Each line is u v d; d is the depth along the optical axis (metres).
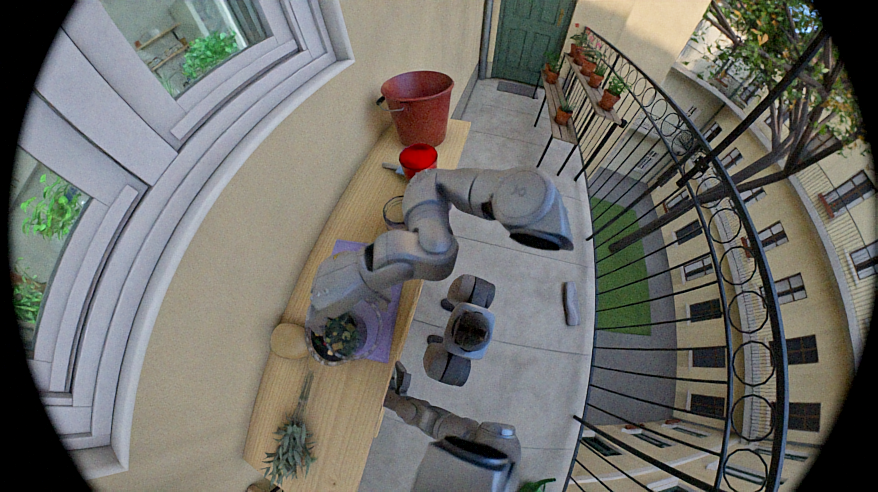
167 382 0.122
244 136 0.261
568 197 1.562
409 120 0.498
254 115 0.261
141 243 0.126
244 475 0.202
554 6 1.503
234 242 0.254
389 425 0.873
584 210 1.500
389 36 0.485
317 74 0.360
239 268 0.269
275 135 0.285
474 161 1.732
